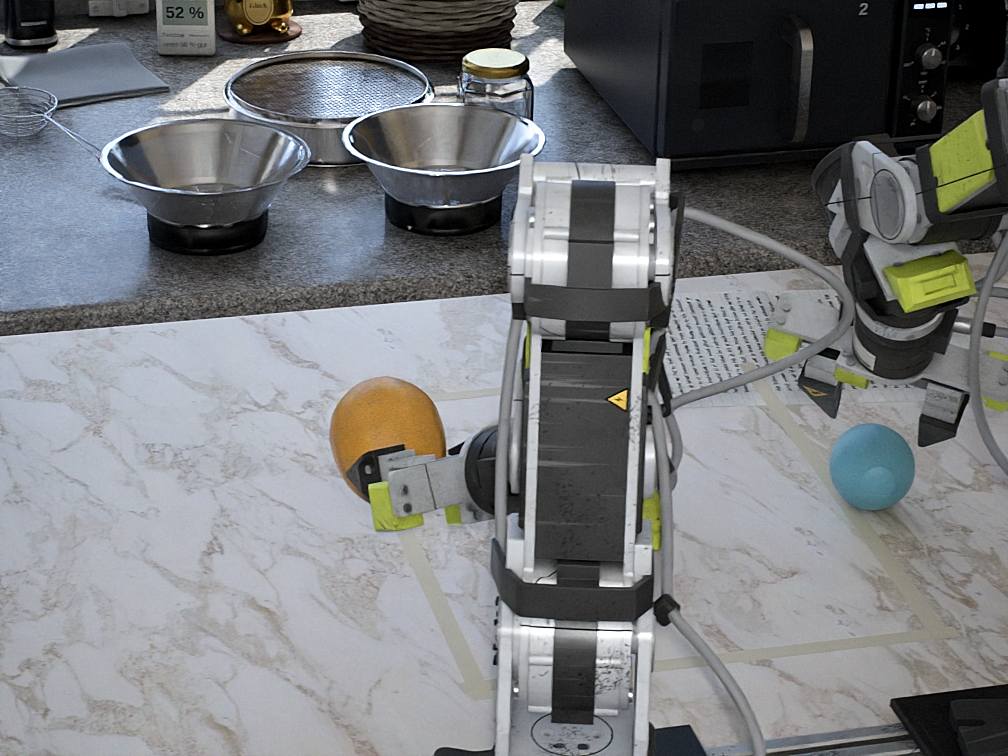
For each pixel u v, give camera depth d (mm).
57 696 1568
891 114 2515
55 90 2661
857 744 1492
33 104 2572
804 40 2392
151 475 1826
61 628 1639
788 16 2420
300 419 1910
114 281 2240
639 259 1242
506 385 1340
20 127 2564
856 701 1581
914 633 1654
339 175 2476
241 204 2261
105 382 1959
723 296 2127
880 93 2491
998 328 1646
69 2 2897
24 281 2236
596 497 1300
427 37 2772
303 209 2397
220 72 2737
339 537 1752
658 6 2435
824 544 1757
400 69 2632
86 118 2603
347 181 2463
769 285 2150
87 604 1666
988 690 1529
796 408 1943
